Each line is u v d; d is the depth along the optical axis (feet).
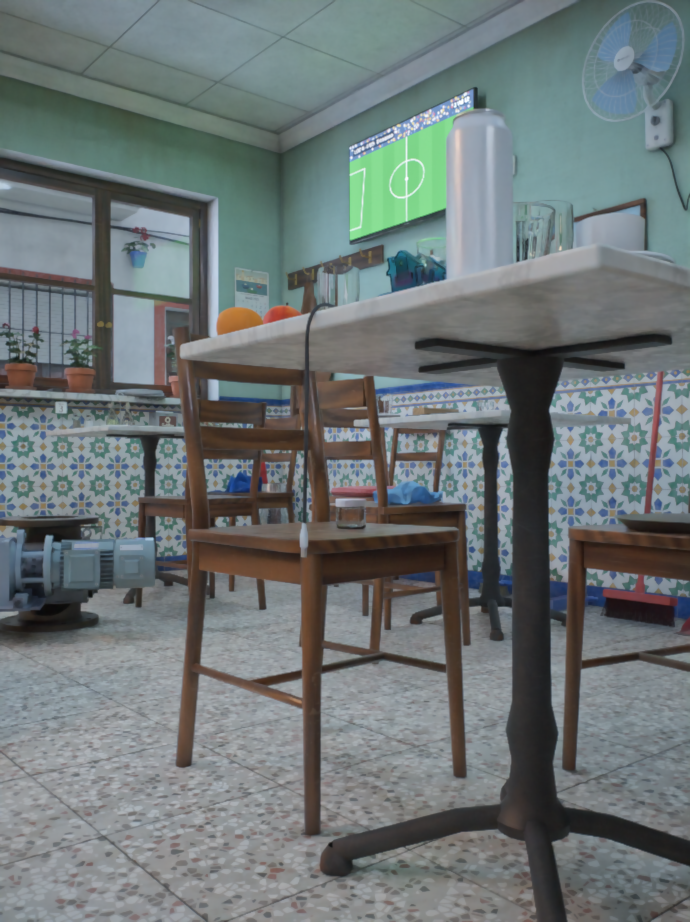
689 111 10.351
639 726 6.033
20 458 13.856
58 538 9.877
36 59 13.803
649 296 2.570
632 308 2.762
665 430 10.585
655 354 3.876
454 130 2.744
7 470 13.726
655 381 10.694
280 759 5.371
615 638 9.167
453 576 5.049
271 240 16.999
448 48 13.302
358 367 4.331
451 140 2.756
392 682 7.305
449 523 8.727
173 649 8.681
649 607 9.864
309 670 4.286
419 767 5.219
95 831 4.308
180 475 15.677
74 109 14.481
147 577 9.271
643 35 10.840
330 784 4.941
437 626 9.900
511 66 12.524
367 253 14.961
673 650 5.599
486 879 3.791
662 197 10.626
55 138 14.270
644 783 4.941
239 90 14.953
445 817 3.805
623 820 3.745
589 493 11.449
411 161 13.849
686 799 4.700
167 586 13.394
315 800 4.258
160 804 4.654
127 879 3.802
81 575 8.943
